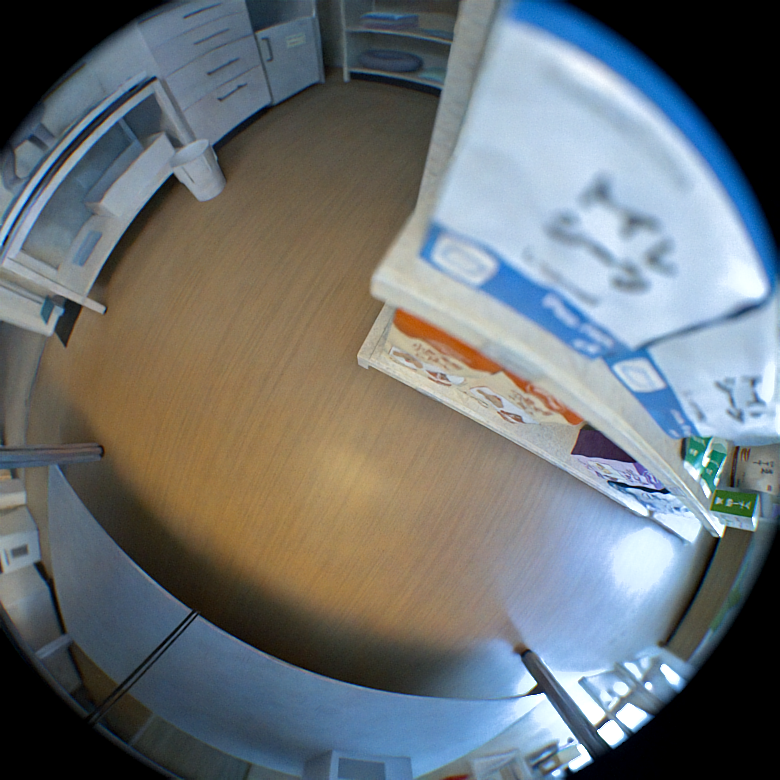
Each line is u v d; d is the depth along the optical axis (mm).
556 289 155
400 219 739
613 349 171
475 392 492
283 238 731
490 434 666
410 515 642
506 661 561
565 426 548
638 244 76
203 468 653
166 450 657
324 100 851
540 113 53
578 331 178
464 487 650
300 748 298
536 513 638
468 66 110
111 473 643
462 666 566
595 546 615
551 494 644
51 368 688
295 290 709
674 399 148
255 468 655
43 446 382
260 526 636
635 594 565
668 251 62
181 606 384
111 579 380
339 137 798
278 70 615
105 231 600
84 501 624
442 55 670
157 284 719
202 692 335
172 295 713
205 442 661
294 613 603
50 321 676
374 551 631
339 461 658
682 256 56
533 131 65
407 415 671
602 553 610
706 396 103
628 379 191
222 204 755
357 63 800
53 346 701
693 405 124
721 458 151
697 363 97
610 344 169
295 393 677
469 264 183
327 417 671
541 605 594
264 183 764
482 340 225
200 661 359
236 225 741
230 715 321
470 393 515
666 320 101
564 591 597
